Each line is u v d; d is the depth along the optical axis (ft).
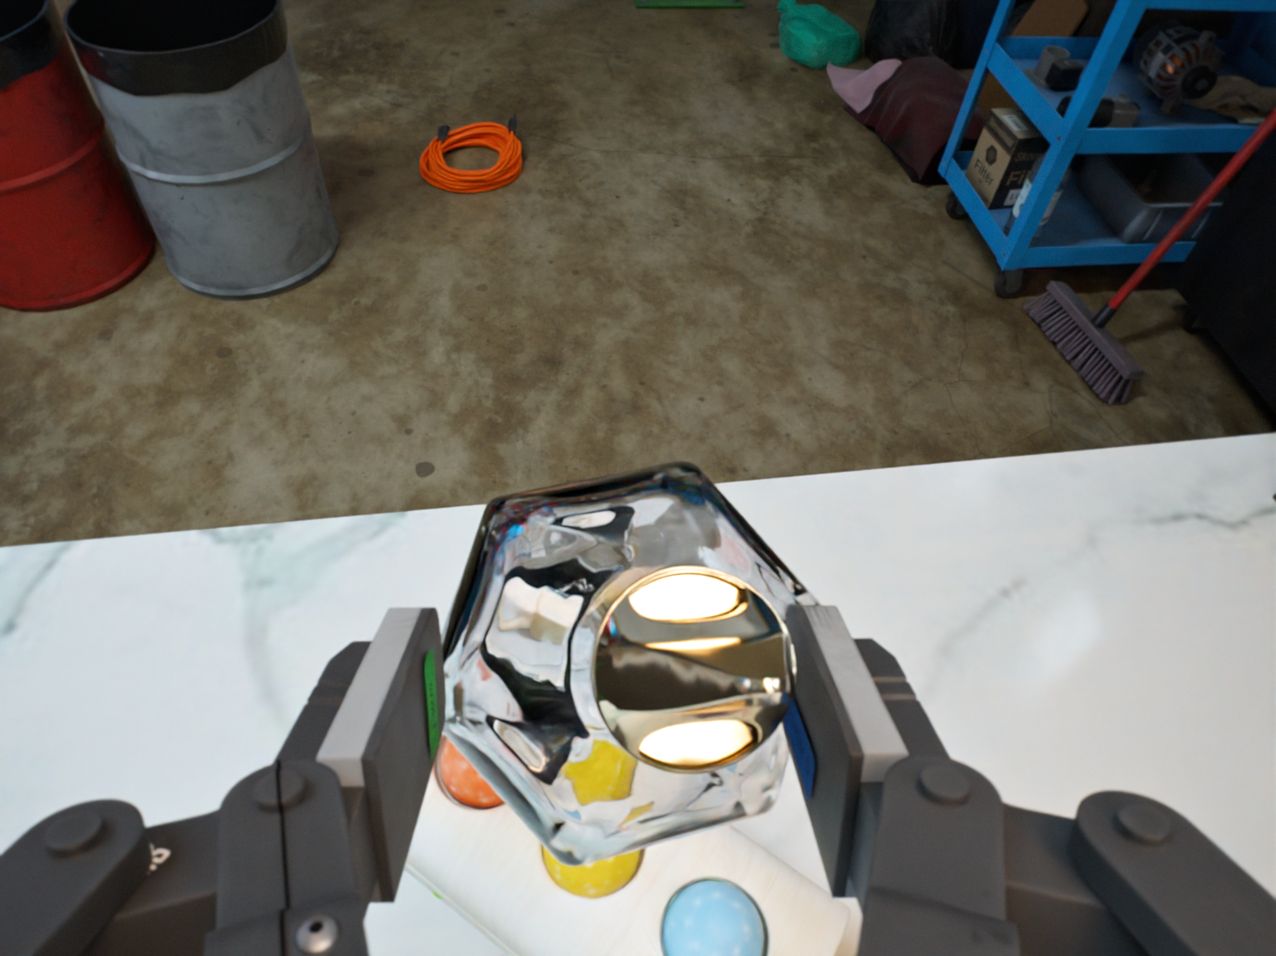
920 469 2.316
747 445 5.566
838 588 2.068
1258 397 6.132
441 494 5.186
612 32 9.089
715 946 1.231
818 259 6.827
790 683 0.323
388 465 5.301
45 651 1.851
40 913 0.243
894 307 6.513
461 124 7.783
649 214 7.075
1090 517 2.246
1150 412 5.969
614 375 5.893
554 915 1.302
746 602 0.354
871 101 8.237
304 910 0.228
